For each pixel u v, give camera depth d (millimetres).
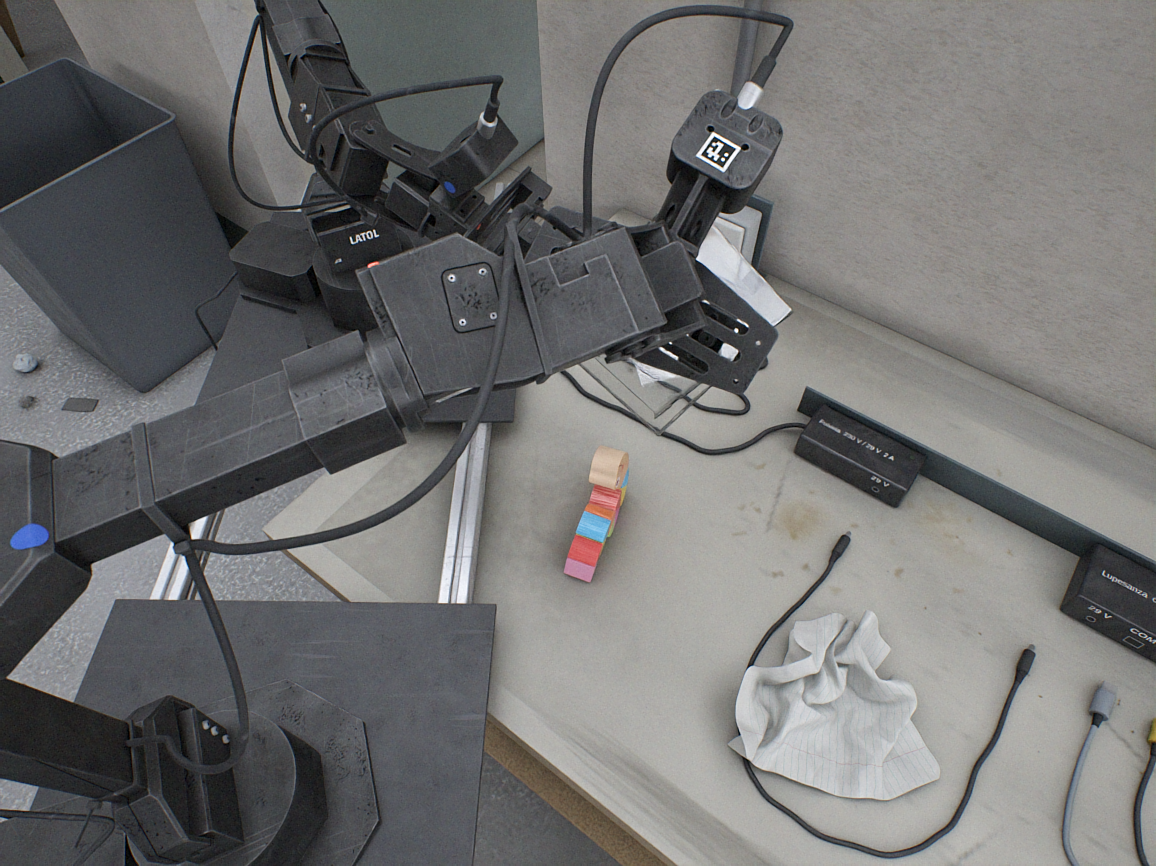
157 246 1849
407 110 2104
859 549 809
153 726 489
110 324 1853
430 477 273
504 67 2362
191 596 773
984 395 931
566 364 312
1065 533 791
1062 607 760
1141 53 645
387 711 677
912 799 665
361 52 1883
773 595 779
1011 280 852
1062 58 682
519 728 703
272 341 945
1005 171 777
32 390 2055
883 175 861
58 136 1953
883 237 915
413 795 636
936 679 726
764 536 819
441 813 628
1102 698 700
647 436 899
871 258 945
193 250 1936
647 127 1022
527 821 1423
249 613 733
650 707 713
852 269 973
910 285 936
